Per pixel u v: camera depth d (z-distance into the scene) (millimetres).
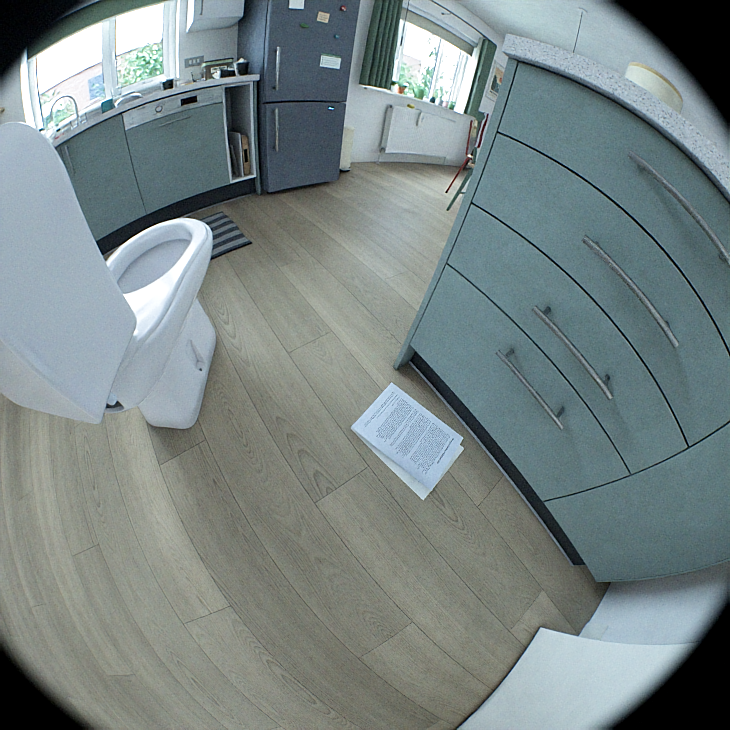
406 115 1910
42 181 80
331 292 1030
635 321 210
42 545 285
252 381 779
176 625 338
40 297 126
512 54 119
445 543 566
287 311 950
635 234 161
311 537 557
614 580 266
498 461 689
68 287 168
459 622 425
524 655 301
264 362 821
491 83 1827
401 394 808
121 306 279
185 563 457
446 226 1545
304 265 1114
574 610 371
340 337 907
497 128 243
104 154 643
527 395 452
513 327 423
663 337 171
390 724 199
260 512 575
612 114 87
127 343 306
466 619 429
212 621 377
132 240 544
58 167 92
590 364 306
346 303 1003
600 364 288
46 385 149
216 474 611
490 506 626
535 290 351
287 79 868
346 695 282
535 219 289
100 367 240
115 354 273
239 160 1317
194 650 303
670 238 112
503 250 367
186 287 467
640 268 175
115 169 763
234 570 477
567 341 302
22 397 177
